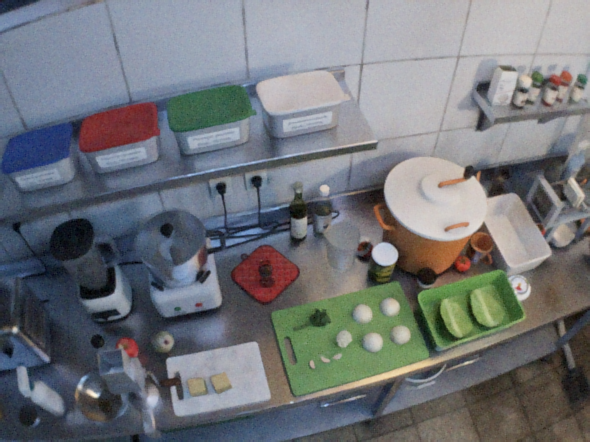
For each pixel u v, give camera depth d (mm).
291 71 1294
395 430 2152
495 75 1387
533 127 1749
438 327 1524
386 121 1542
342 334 1477
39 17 935
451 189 1461
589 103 1707
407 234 1468
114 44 1071
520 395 2222
